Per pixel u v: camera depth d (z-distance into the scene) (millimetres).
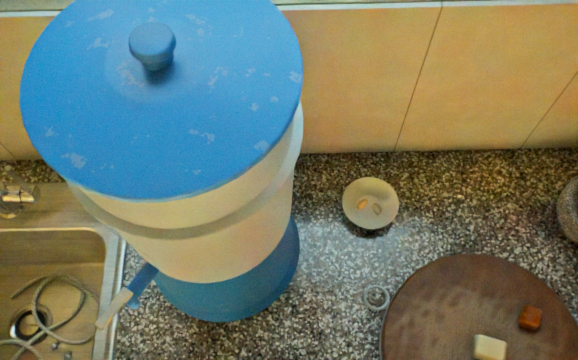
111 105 494
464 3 725
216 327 936
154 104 491
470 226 1010
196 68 507
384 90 892
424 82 875
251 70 515
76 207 1035
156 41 484
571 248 989
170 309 951
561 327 887
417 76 860
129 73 505
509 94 909
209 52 515
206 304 890
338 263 983
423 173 1060
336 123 981
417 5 724
